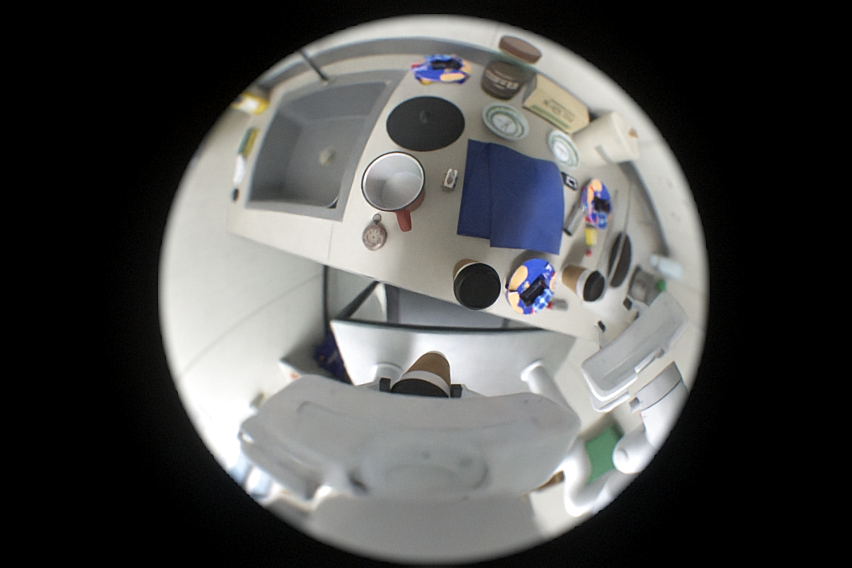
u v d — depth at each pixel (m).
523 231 0.256
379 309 1.334
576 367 0.902
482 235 0.265
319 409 0.059
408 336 0.447
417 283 0.306
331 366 1.108
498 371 0.515
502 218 0.249
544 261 0.252
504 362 0.497
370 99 0.184
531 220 0.247
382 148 0.206
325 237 0.268
